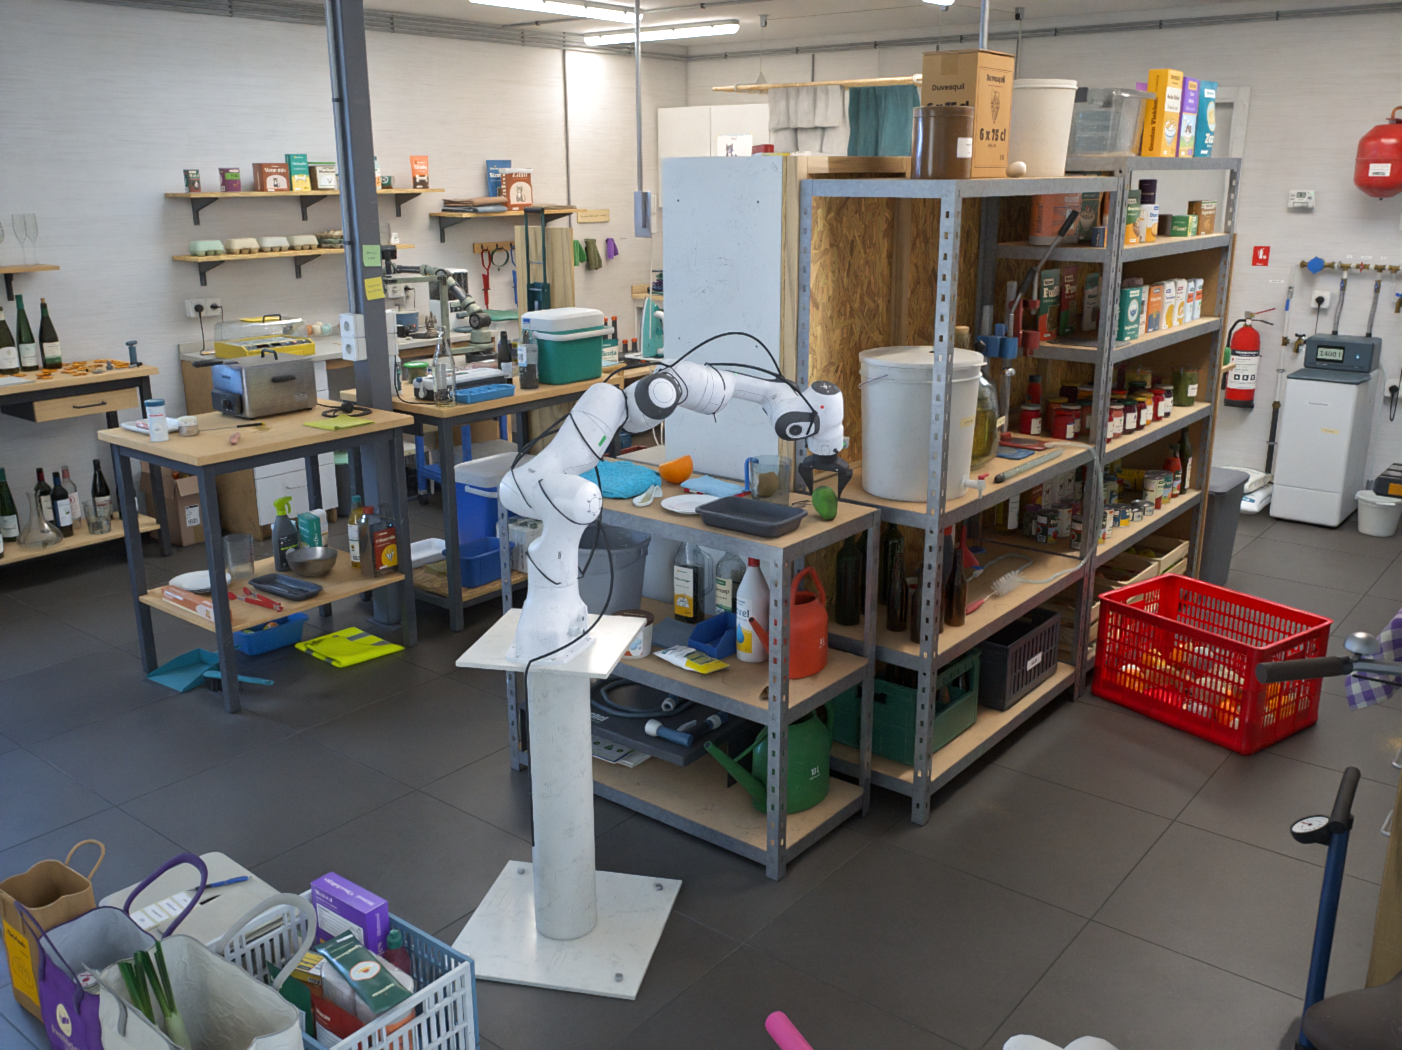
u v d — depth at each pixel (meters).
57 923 2.574
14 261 5.500
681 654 3.331
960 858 3.271
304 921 2.715
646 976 2.798
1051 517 4.273
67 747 3.916
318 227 6.668
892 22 7.338
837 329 3.563
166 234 6.019
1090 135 4.346
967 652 3.755
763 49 8.337
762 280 3.363
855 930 2.964
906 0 6.369
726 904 3.071
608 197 8.366
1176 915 3.020
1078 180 3.519
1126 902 3.074
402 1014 2.371
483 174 7.491
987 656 3.855
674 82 8.687
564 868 2.858
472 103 7.336
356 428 4.312
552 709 2.747
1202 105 4.484
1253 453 6.906
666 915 3.005
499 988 2.759
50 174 5.556
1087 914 3.025
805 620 3.224
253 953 2.701
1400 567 5.627
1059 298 4.283
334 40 4.344
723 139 8.272
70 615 5.075
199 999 2.458
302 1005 2.401
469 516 5.409
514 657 2.654
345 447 4.332
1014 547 4.263
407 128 7.007
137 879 3.187
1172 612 4.451
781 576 2.940
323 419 4.439
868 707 3.391
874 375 3.281
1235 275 6.763
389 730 4.027
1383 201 6.244
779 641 2.987
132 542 4.348
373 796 3.604
